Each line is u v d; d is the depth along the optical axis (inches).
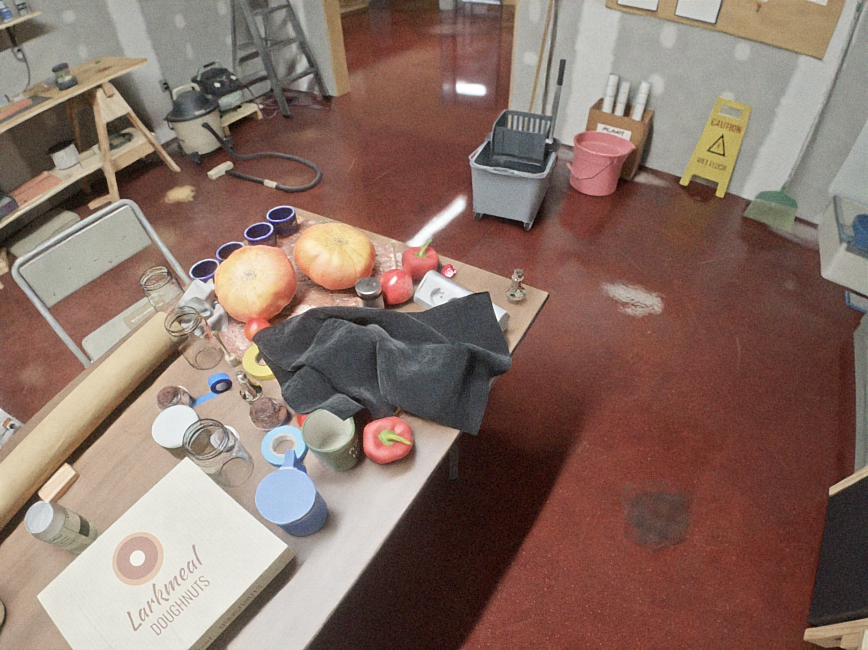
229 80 125.20
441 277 38.24
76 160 98.92
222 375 32.71
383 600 46.92
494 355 32.91
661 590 46.19
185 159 120.79
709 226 94.26
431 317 37.94
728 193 104.12
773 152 91.60
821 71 74.08
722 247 89.19
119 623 19.49
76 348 48.25
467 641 43.62
